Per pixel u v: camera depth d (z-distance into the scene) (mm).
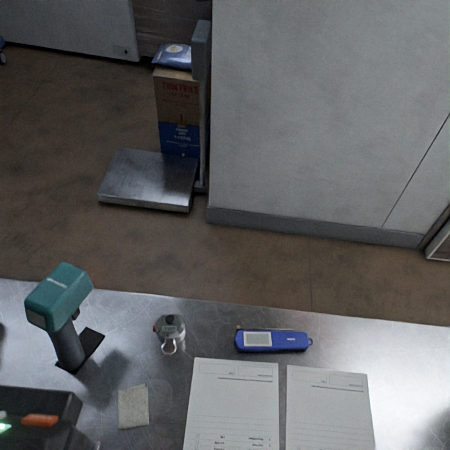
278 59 1306
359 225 1985
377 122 1485
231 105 1458
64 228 1870
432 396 617
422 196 1794
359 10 1171
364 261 2006
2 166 2067
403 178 1710
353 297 1854
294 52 1284
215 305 665
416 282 1966
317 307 1790
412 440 570
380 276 1958
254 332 623
